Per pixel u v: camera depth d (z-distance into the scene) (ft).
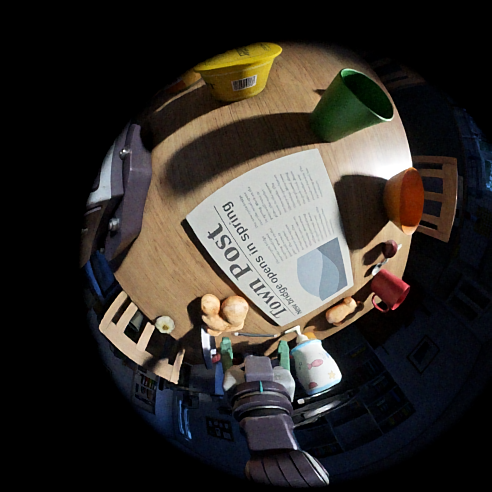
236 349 0.857
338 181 0.486
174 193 0.258
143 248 0.256
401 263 1.109
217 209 0.361
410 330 4.461
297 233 0.526
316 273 0.671
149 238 0.263
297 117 0.270
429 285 4.320
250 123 0.237
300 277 0.647
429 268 4.127
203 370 4.250
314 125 0.278
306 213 0.495
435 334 3.277
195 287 0.482
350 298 0.897
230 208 0.380
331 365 0.532
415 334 4.102
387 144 0.416
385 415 1.403
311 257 0.610
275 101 0.194
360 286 0.952
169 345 0.722
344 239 0.627
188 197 0.300
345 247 0.655
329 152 0.400
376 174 0.516
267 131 0.282
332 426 1.739
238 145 0.279
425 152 1.525
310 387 0.426
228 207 0.375
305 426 2.061
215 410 2.518
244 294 0.610
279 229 0.491
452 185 0.513
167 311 0.450
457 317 2.762
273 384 0.258
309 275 0.661
